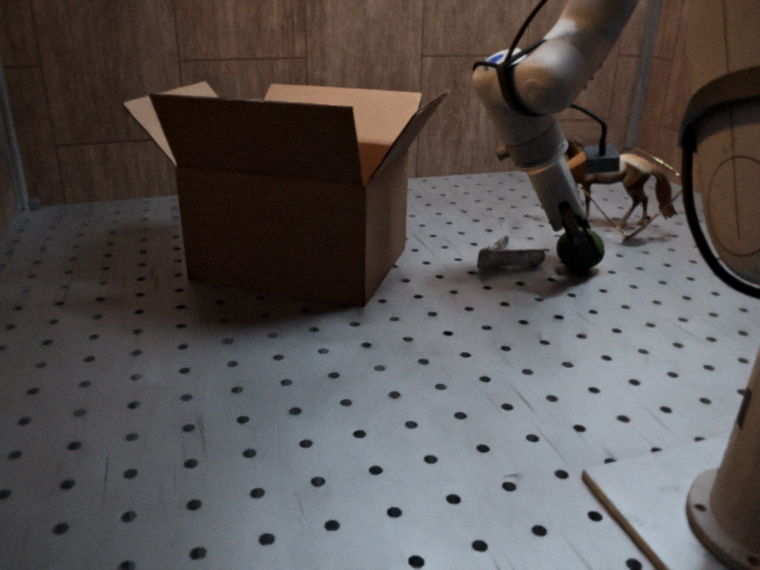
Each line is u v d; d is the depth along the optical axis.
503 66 0.729
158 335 0.743
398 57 1.237
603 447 0.575
